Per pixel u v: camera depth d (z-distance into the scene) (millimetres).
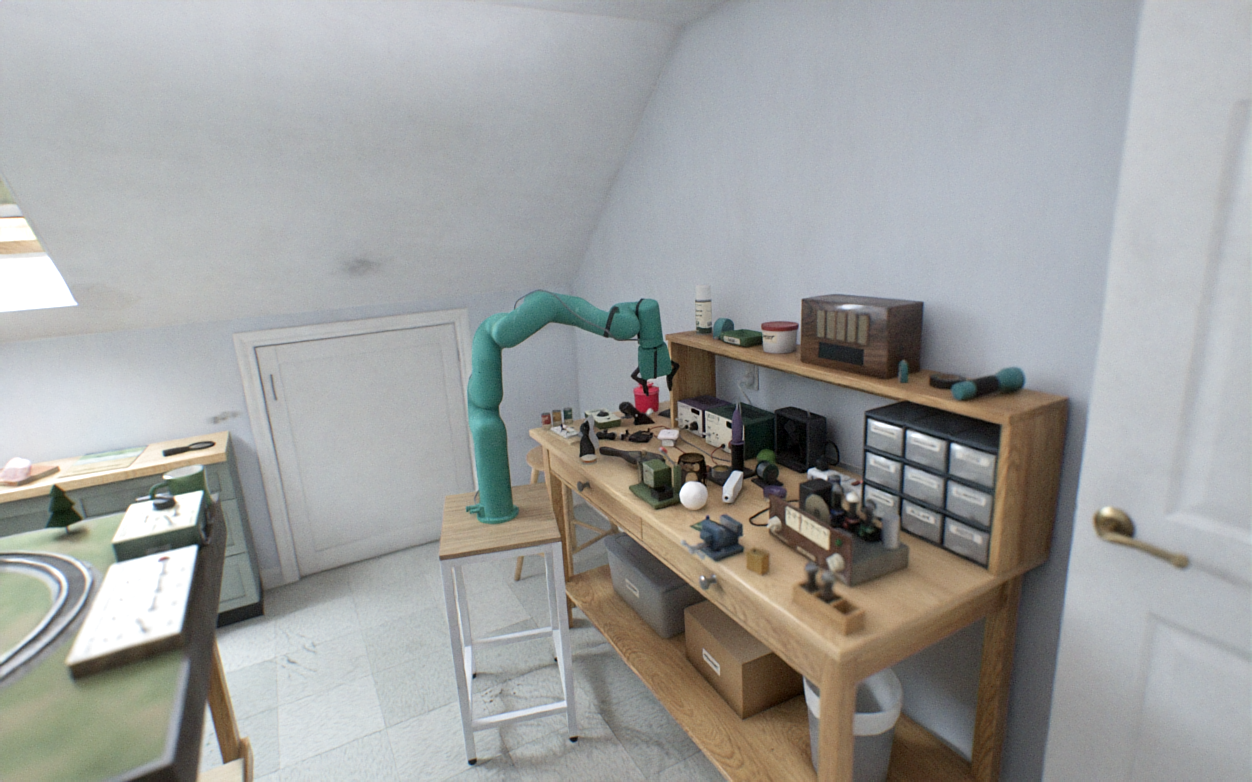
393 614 2691
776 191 1938
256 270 2489
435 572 3002
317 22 1762
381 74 1964
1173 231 989
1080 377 1281
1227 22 898
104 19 1575
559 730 2028
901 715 1748
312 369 2872
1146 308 1036
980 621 1570
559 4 1928
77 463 2405
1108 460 1121
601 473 1917
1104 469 1128
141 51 1667
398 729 2067
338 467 3006
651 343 1964
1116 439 1104
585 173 2678
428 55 1965
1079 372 1281
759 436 1958
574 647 2420
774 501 1457
